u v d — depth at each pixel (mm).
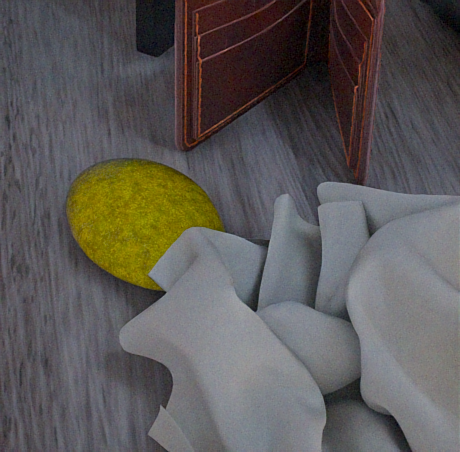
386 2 645
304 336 387
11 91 565
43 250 472
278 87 569
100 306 447
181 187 464
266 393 380
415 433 359
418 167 523
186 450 371
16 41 602
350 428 384
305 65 575
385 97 568
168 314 386
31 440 394
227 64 514
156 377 418
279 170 519
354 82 491
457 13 611
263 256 437
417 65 593
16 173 513
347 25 493
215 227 456
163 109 556
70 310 445
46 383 415
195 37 494
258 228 486
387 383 361
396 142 538
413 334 378
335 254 425
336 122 550
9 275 460
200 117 517
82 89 568
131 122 546
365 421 382
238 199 502
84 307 446
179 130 517
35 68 582
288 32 544
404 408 359
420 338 378
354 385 416
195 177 513
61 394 411
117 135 538
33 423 400
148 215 449
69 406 407
